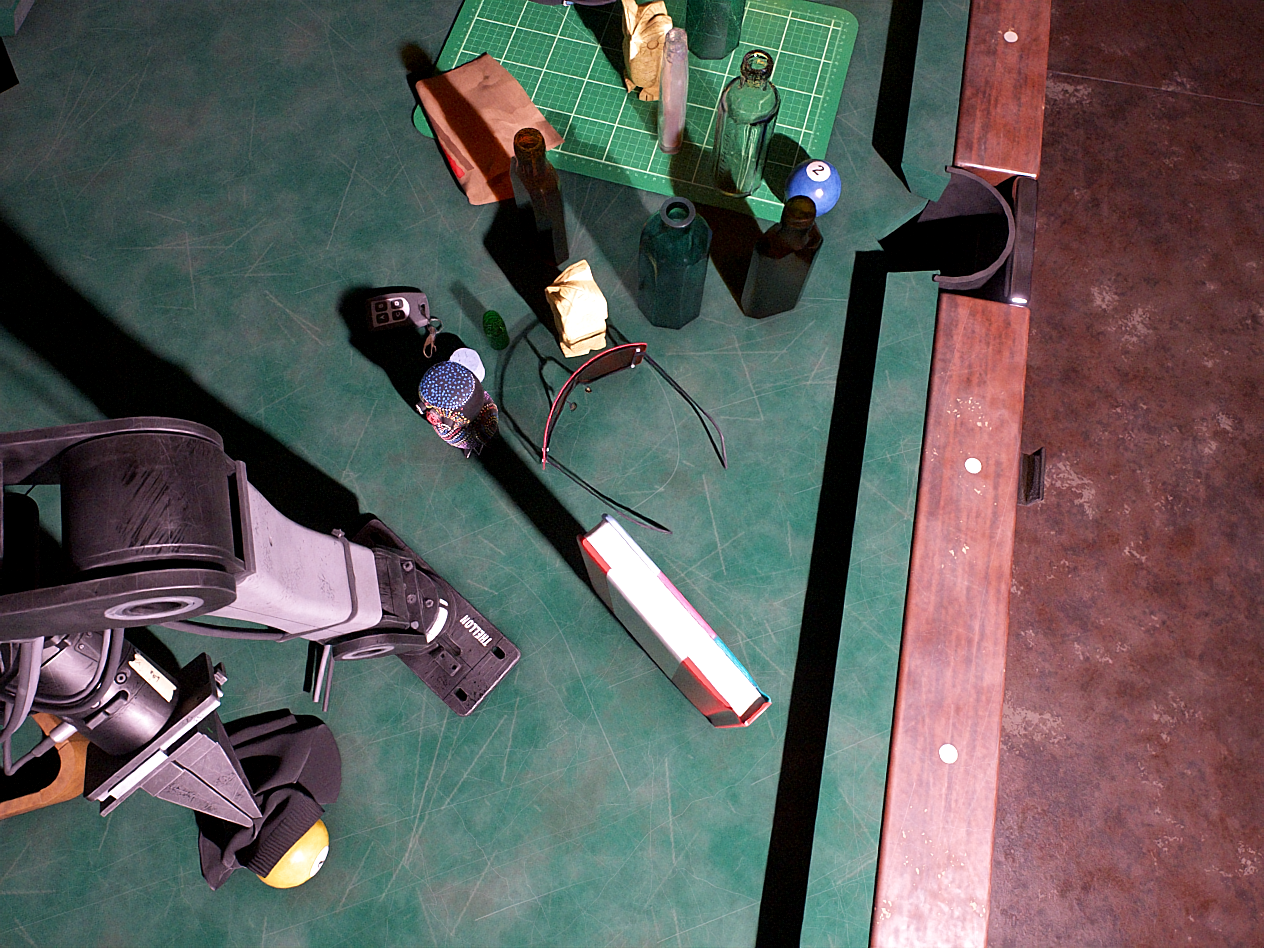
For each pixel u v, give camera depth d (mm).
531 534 745
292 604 460
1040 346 1637
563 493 757
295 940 644
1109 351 1633
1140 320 1654
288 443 774
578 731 692
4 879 659
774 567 734
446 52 913
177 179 867
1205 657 1447
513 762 684
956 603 683
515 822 670
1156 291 1674
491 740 690
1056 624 1466
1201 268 1690
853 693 663
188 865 661
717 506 752
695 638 518
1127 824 1363
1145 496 1539
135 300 822
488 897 653
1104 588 1486
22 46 924
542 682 704
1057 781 1384
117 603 328
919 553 696
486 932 645
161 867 661
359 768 683
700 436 774
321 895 654
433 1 941
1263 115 1809
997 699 659
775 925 646
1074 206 1739
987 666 667
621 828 668
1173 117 1809
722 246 838
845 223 846
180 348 805
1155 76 1844
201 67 913
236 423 780
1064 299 1670
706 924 646
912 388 745
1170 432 1579
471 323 812
